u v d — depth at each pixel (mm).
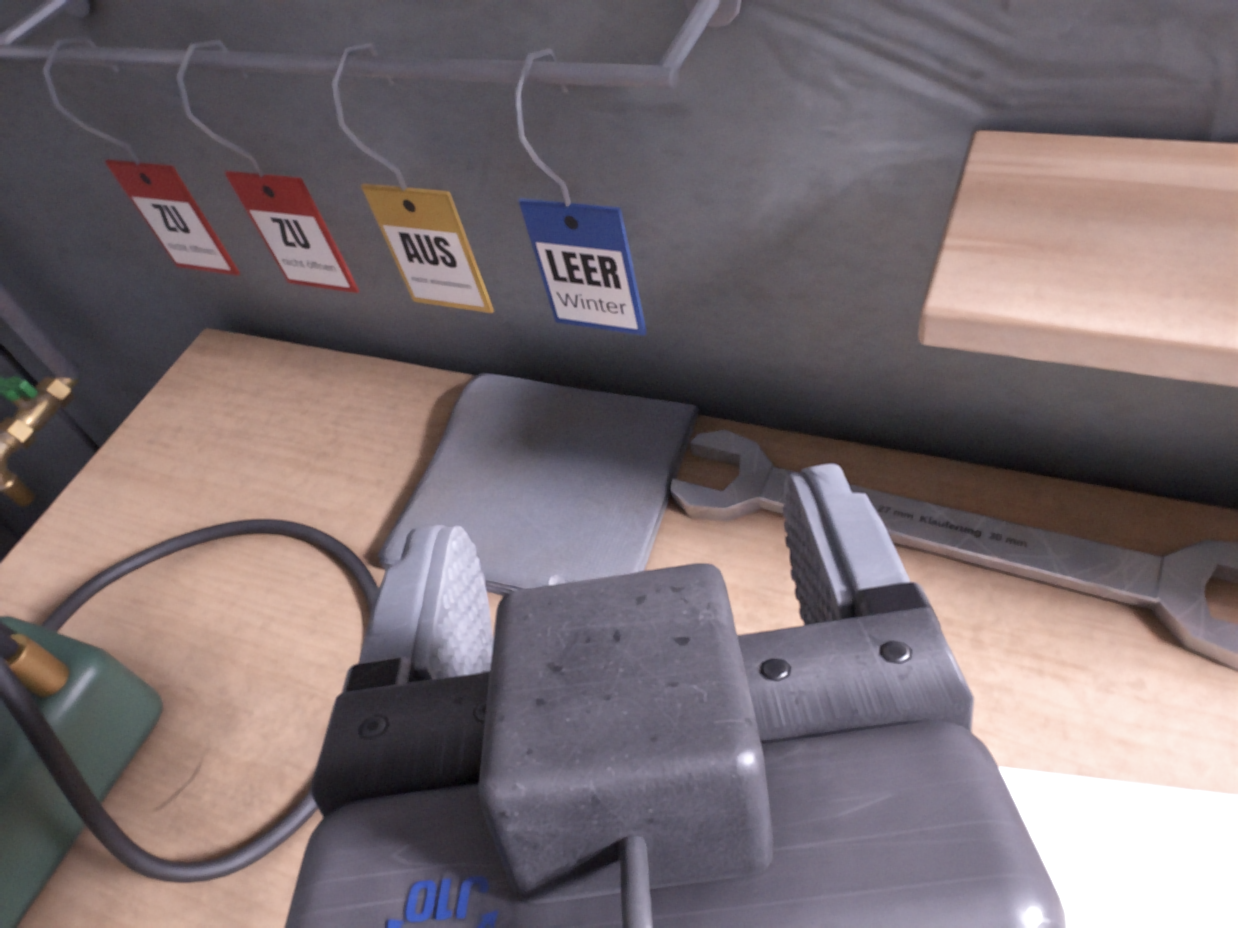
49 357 819
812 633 143
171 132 578
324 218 587
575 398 582
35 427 815
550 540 519
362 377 653
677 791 101
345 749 139
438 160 511
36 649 433
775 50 388
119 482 632
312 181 564
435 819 125
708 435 547
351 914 115
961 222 345
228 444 635
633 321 455
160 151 597
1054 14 338
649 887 111
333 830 126
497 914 112
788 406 559
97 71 560
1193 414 453
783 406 560
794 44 383
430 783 133
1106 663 434
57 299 810
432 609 174
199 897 444
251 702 506
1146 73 342
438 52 454
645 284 524
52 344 817
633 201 481
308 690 504
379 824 126
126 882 455
